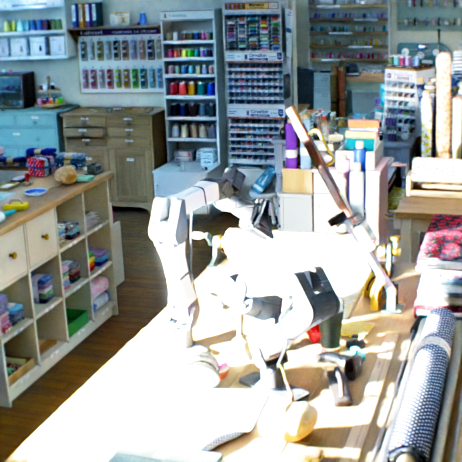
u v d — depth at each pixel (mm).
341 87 8759
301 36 11191
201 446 2010
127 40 7502
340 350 2551
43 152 5322
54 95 7887
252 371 2439
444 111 5119
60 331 4668
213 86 7223
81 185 4716
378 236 5345
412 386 2051
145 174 7390
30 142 7613
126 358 2548
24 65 7895
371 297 2812
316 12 11031
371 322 2745
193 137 7387
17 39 7720
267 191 6812
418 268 2713
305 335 2668
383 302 2906
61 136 7576
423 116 5079
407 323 2724
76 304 4959
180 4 7291
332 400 2252
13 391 4212
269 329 2388
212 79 7386
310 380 2370
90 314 4949
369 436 2064
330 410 2200
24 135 7612
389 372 2395
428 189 4683
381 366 2421
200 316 2848
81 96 7808
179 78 7472
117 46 7545
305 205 5429
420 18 10657
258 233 2763
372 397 2244
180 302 2541
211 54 7137
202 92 7251
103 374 2447
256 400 2267
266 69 6910
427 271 2723
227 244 3295
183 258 2508
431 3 10470
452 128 5075
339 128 6302
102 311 5086
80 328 4842
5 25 7665
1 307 4077
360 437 2050
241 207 2676
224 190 2613
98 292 5064
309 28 11019
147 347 2622
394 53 10892
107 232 5123
